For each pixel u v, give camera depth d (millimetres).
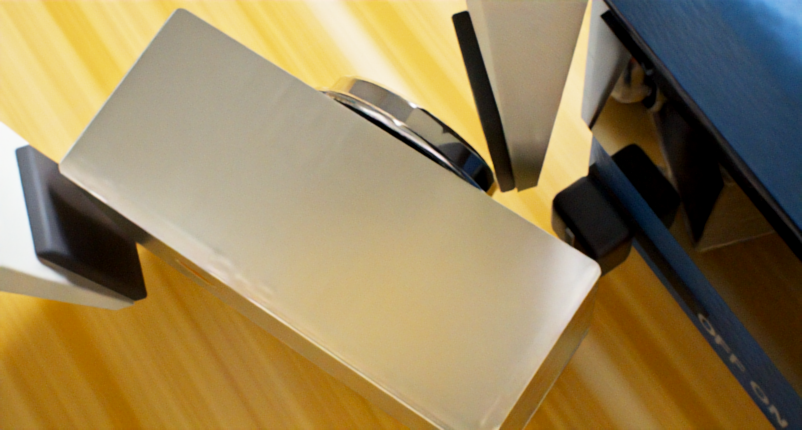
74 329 176
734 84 97
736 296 126
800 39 88
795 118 91
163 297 176
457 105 179
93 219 157
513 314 132
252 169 140
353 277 135
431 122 142
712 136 106
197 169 140
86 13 189
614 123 128
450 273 134
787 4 89
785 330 119
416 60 181
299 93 141
